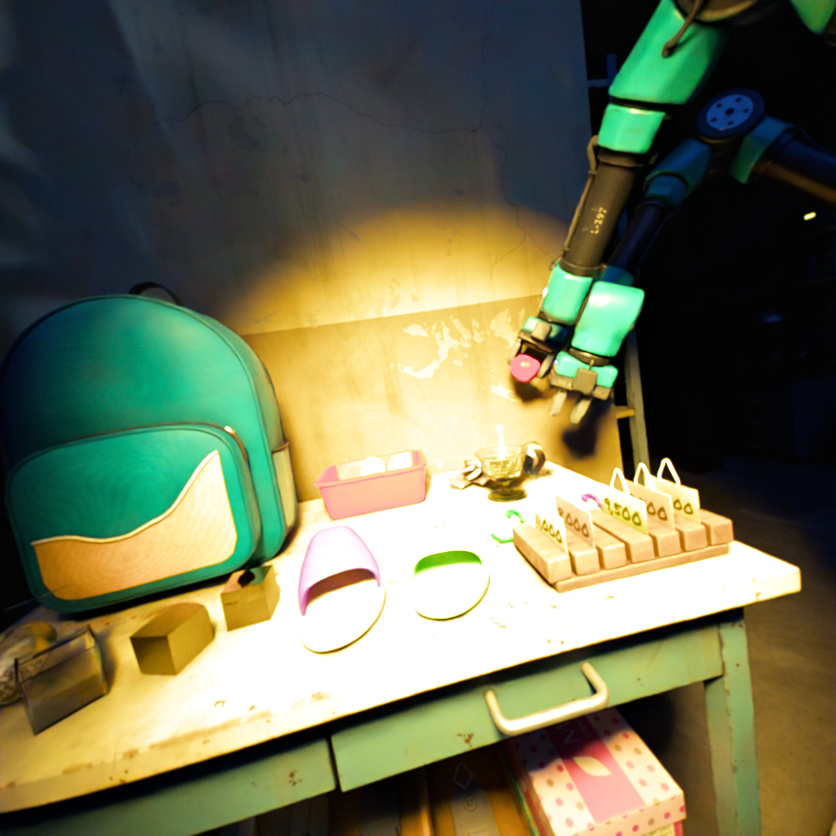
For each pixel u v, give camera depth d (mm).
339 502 656
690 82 398
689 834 762
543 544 393
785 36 2211
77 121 733
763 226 2910
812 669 1070
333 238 821
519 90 857
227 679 329
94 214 750
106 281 762
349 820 662
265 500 532
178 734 284
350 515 664
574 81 875
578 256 551
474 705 349
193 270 784
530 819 545
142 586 458
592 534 376
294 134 792
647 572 380
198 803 322
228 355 509
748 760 404
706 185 3284
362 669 312
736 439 2829
